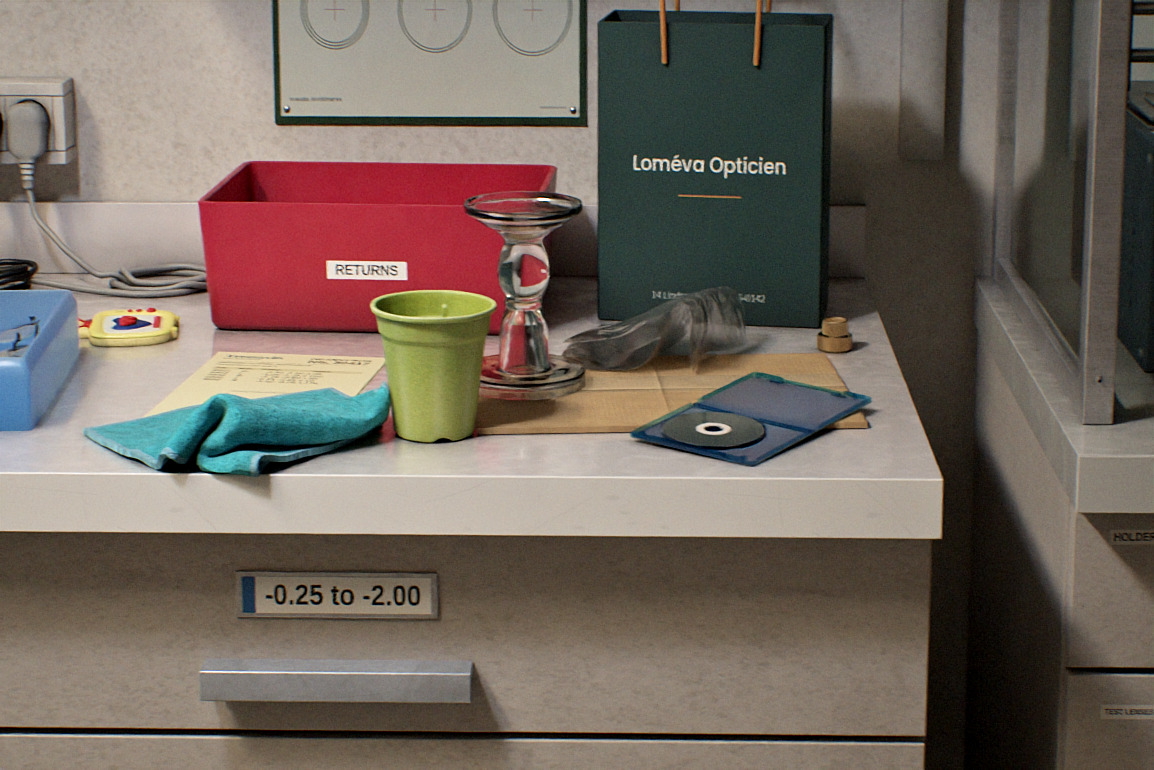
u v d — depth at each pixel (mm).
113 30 2384
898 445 1851
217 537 1833
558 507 1780
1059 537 1931
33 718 1865
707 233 2199
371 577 1833
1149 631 1896
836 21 2365
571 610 1838
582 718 1854
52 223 2408
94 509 1789
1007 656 2201
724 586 1831
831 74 2231
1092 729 1913
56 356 1999
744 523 1779
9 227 2410
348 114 2391
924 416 2439
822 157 2171
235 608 1844
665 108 2183
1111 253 1877
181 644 1850
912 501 1772
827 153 2212
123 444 1832
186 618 1846
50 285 2339
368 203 2356
